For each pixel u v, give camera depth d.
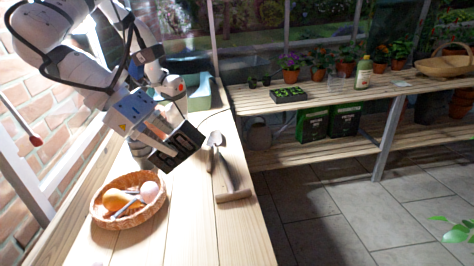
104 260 0.617
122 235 0.680
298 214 1.741
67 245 0.642
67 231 0.649
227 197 0.746
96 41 1.064
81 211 0.724
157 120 0.498
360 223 1.630
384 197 1.810
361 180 1.987
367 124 2.145
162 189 0.763
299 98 1.570
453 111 2.081
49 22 0.403
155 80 0.898
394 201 1.769
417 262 1.379
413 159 2.164
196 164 0.947
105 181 0.898
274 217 1.734
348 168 2.132
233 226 0.678
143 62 0.396
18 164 0.563
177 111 0.945
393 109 1.623
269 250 0.605
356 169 2.112
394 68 1.962
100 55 1.087
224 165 0.881
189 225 0.693
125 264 0.603
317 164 2.217
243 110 1.537
